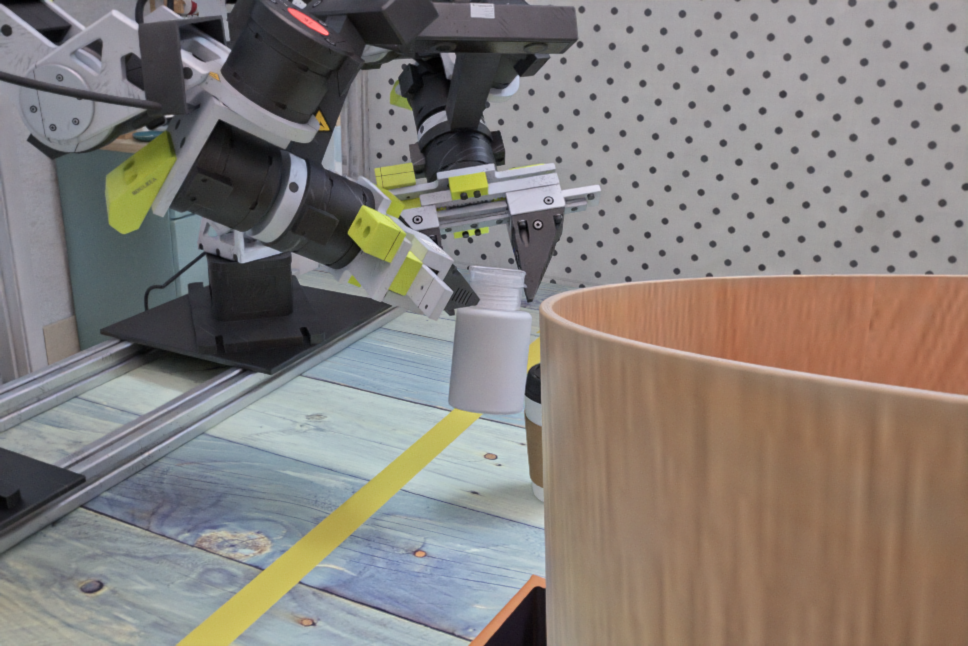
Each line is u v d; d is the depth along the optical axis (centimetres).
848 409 9.8
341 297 110.1
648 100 115.2
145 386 94.1
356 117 130.7
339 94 52.7
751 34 107.7
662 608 13.4
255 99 51.1
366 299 109.6
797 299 30.6
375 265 56.9
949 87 100.4
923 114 102.3
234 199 53.7
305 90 51.7
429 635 59.6
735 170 113.2
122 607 61.3
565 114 120.4
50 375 88.7
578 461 15.5
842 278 30.7
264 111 51.0
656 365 12.4
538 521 72.5
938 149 102.7
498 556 68.0
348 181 59.1
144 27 48.9
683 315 28.3
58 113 50.6
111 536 69.0
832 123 106.8
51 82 50.0
